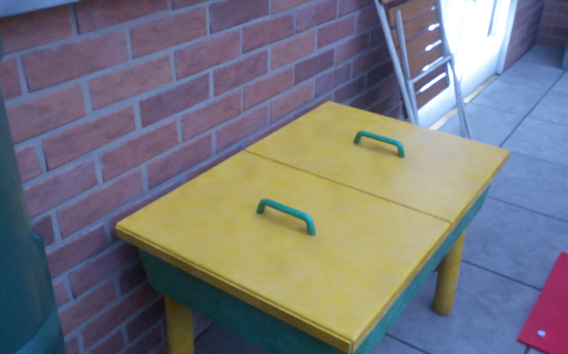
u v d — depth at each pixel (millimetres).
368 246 1117
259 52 1464
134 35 1116
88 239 1175
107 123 1127
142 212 1202
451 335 1653
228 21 1326
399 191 1297
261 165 1389
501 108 3109
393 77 2212
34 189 1033
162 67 1203
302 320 950
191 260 1071
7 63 922
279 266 1058
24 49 939
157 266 1165
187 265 1075
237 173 1353
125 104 1152
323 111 1677
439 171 1381
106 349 1326
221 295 1077
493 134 2821
